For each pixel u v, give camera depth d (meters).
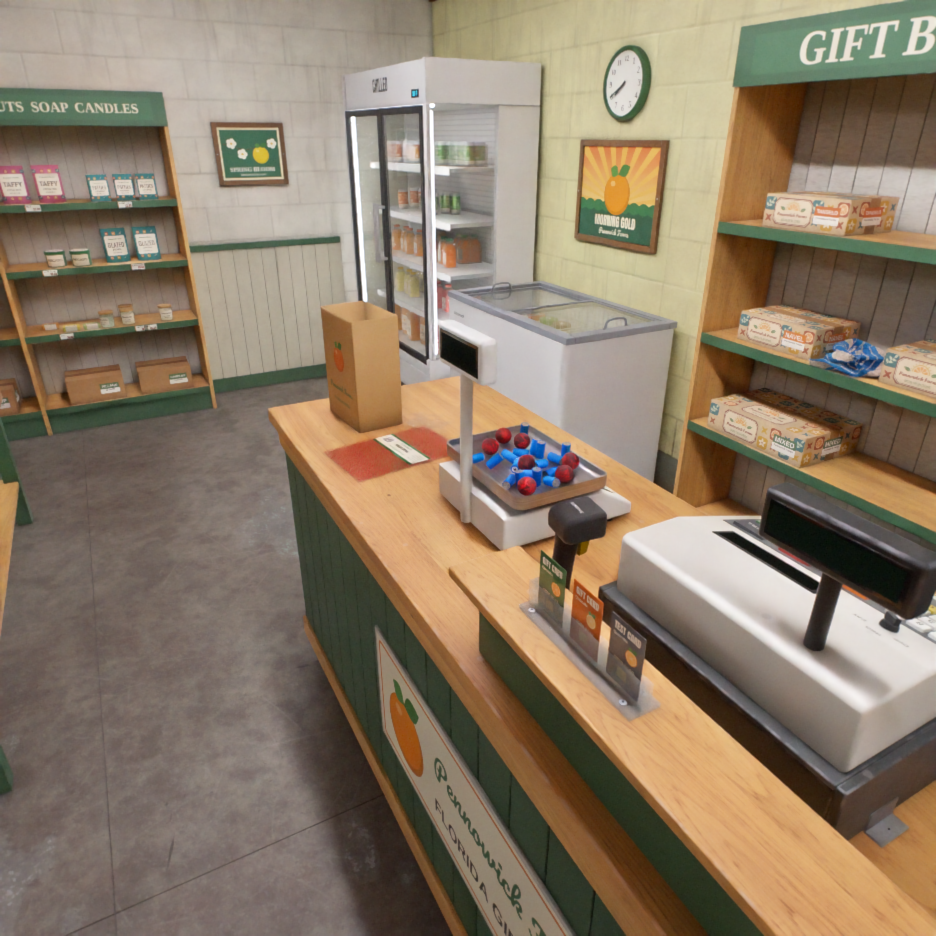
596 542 1.325
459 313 3.603
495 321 3.287
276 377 4.938
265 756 1.984
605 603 1.014
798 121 2.404
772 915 0.539
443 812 1.333
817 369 2.186
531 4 3.585
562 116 3.553
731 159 2.326
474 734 1.110
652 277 3.221
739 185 2.389
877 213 2.102
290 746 2.017
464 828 1.237
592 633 0.783
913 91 2.074
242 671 2.299
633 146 3.124
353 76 4.112
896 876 0.728
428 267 3.723
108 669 2.307
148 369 4.267
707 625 0.858
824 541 0.701
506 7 3.780
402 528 1.372
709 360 2.665
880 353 2.183
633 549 0.959
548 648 0.819
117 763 1.962
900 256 1.890
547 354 2.952
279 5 4.076
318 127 4.439
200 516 3.234
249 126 4.229
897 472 2.320
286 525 3.160
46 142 3.797
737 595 0.845
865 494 2.177
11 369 4.139
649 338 3.026
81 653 2.378
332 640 1.992
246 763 1.962
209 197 4.295
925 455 2.269
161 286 4.355
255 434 4.122
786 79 2.064
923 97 2.053
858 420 2.452
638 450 3.276
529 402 3.166
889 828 0.773
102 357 4.351
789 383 2.673
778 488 0.749
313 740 2.037
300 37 4.193
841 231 2.076
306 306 4.847
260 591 2.703
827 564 0.704
